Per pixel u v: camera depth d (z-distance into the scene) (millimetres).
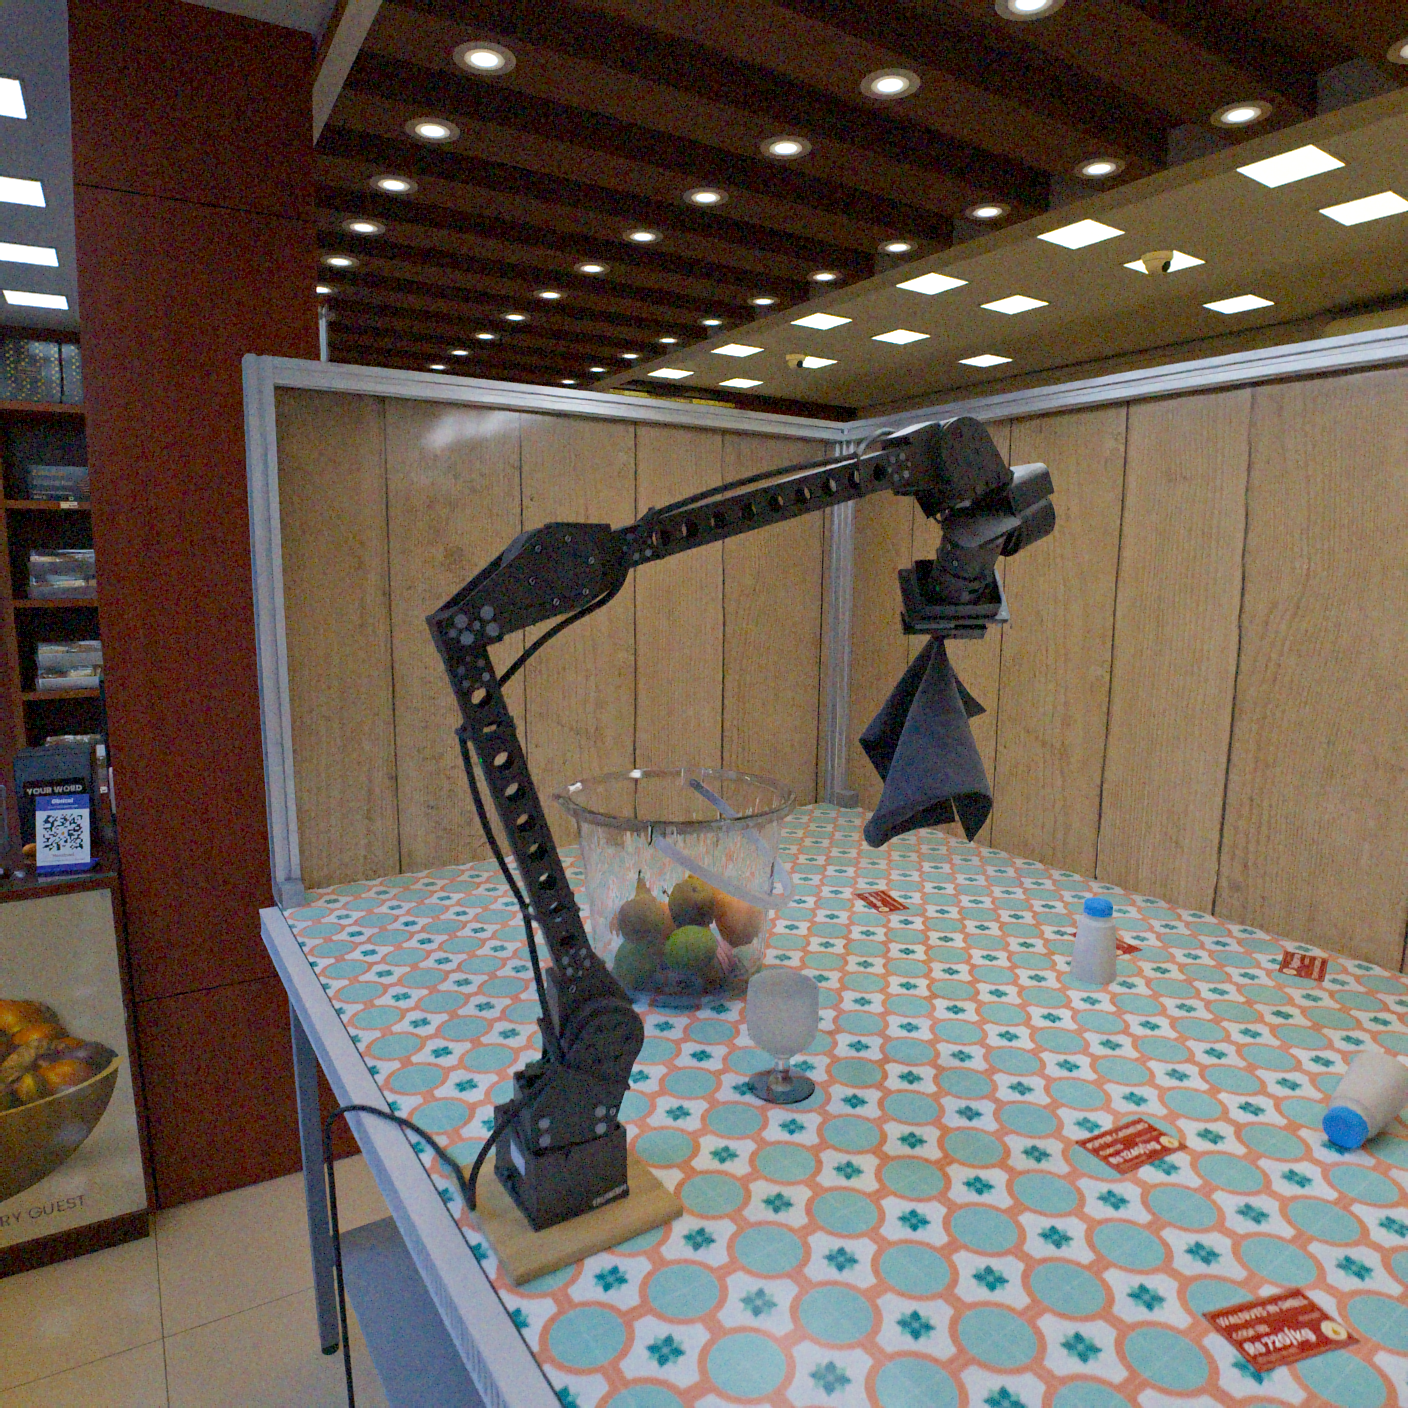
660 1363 640
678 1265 736
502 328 4259
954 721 969
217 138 1859
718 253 3182
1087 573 1651
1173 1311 682
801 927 1458
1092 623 1651
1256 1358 633
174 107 1811
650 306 3838
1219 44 1877
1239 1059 1050
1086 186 2649
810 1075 1025
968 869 1745
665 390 6054
